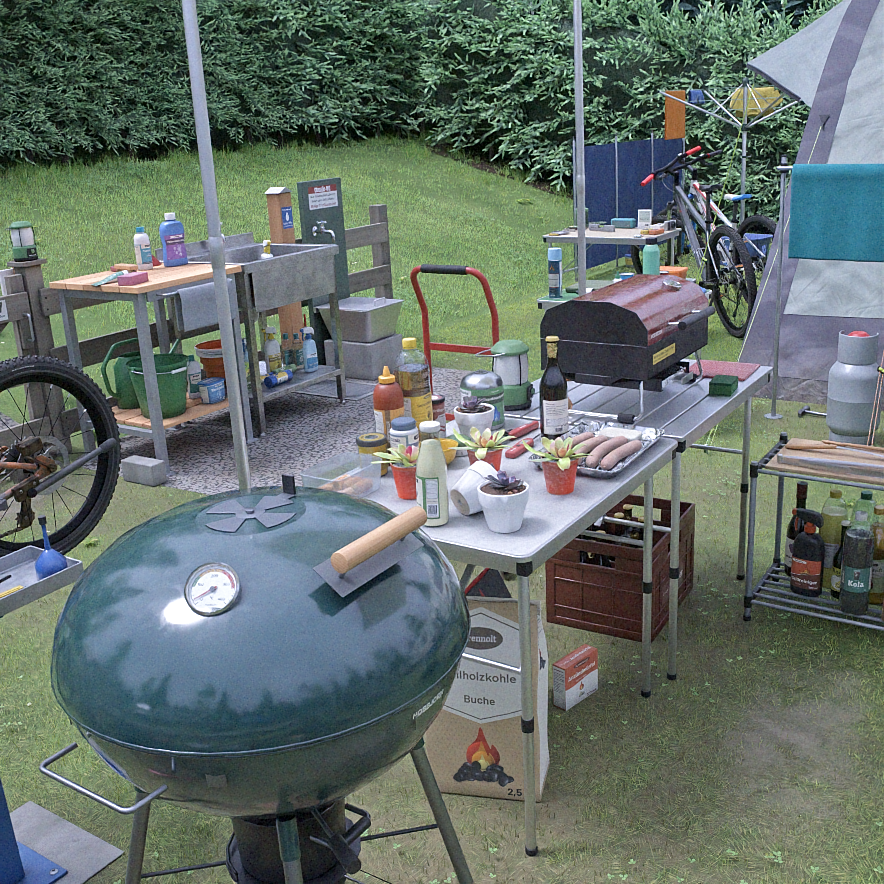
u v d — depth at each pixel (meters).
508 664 1.967
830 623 2.921
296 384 5.165
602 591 2.901
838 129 5.339
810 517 2.881
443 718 2.216
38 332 4.666
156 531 1.350
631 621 2.878
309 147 11.897
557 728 2.500
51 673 1.289
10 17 9.169
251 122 11.716
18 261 4.565
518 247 9.664
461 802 2.246
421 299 3.288
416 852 2.097
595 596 2.918
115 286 4.285
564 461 2.053
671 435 2.440
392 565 1.265
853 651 2.763
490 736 2.204
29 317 4.555
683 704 2.569
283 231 5.644
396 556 1.280
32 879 2.044
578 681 2.586
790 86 5.540
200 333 5.488
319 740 1.162
